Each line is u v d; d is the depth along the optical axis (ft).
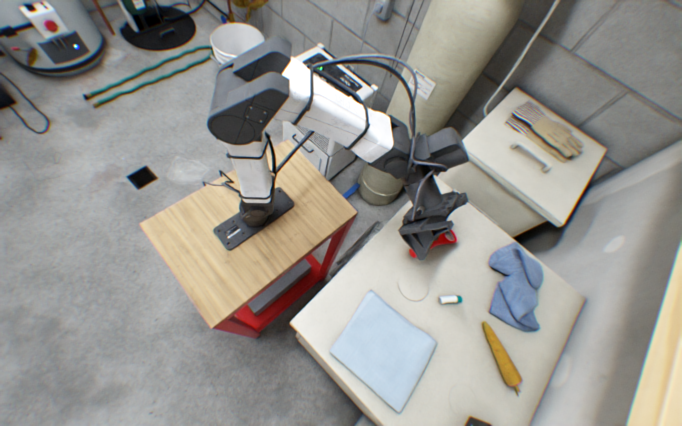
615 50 2.789
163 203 5.122
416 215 1.666
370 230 2.517
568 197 2.888
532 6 3.014
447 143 1.490
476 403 1.803
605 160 3.415
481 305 2.086
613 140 3.241
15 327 4.028
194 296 2.033
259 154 1.461
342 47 5.162
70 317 4.174
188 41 6.976
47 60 5.600
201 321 4.397
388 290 2.035
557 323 2.111
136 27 7.057
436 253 2.215
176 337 4.257
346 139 1.379
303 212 2.440
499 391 1.853
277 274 2.183
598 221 2.953
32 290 4.251
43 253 4.489
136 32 6.804
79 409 3.748
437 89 3.198
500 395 1.843
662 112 2.828
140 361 4.067
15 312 4.104
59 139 5.368
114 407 3.808
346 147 1.468
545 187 2.901
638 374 1.505
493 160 2.959
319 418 4.081
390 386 1.731
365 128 1.319
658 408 0.557
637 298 1.865
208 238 2.226
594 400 1.589
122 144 5.513
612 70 2.892
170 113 5.988
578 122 3.368
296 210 2.439
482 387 1.848
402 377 1.761
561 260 2.962
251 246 2.248
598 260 2.478
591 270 2.453
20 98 5.626
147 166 5.393
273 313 4.141
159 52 6.695
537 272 2.182
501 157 2.994
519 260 2.233
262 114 1.120
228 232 2.235
